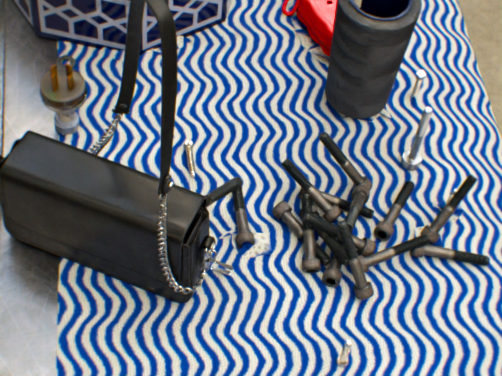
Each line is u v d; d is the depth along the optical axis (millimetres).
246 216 913
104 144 825
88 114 976
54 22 1007
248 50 1043
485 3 2366
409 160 966
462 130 1016
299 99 1011
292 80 1025
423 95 1029
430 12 1112
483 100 1058
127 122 975
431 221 936
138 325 852
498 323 886
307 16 1044
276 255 904
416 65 1052
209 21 1047
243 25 1062
